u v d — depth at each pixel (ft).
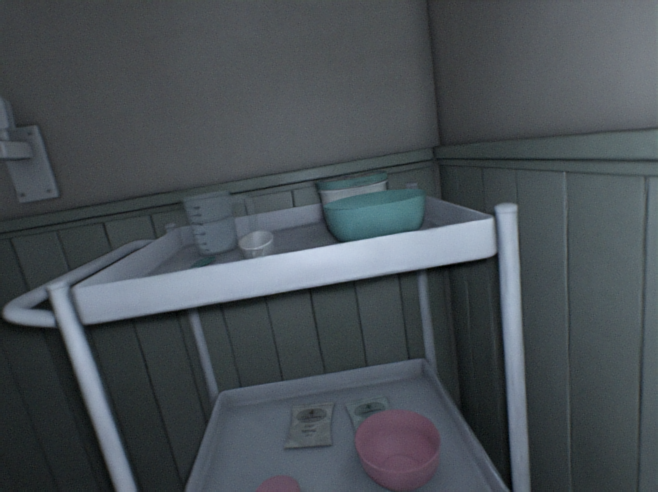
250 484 1.875
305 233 2.023
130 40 2.277
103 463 2.887
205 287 1.198
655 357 1.044
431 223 1.756
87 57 2.291
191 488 1.817
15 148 2.216
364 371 2.495
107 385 2.756
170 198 2.429
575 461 1.510
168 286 1.194
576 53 1.178
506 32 1.526
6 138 2.187
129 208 2.435
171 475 2.928
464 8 1.835
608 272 1.164
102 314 1.208
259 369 2.751
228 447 2.151
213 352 2.710
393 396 2.342
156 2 2.236
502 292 1.250
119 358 2.700
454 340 2.775
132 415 2.804
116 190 2.469
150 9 2.243
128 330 2.655
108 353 2.689
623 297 1.122
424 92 2.389
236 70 2.330
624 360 1.161
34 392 2.742
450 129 2.253
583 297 1.297
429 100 2.401
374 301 2.659
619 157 1.013
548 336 1.547
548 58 1.308
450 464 1.794
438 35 2.194
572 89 1.221
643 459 1.150
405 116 2.418
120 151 2.416
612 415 1.254
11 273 2.543
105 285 1.188
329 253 1.185
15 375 2.708
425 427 1.849
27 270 2.540
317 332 2.716
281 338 2.702
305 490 1.788
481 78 1.787
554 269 1.430
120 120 2.375
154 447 2.869
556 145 1.250
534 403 1.755
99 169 2.437
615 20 1.022
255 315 2.658
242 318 2.660
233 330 2.678
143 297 1.200
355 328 2.702
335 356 2.746
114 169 2.439
